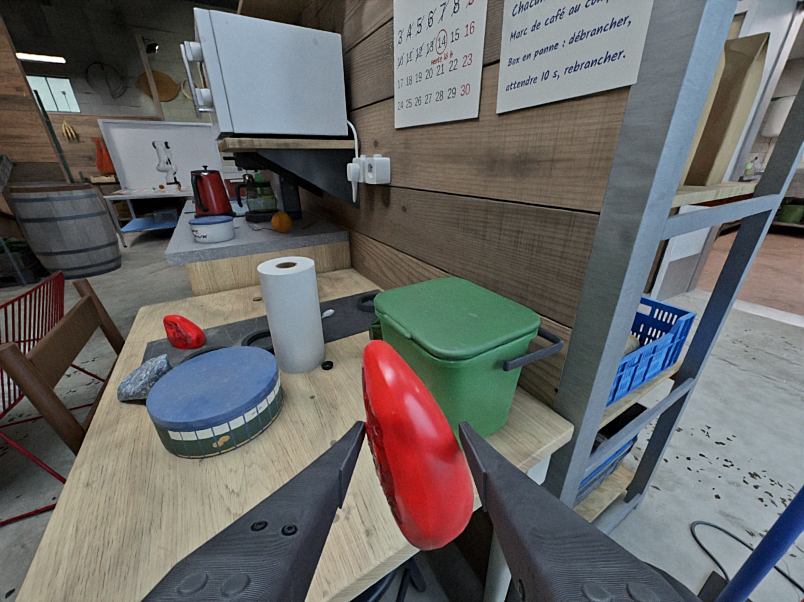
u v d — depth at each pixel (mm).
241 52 773
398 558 358
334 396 581
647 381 822
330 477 98
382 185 923
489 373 417
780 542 680
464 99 571
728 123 600
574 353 489
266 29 783
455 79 579
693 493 1153
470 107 562
